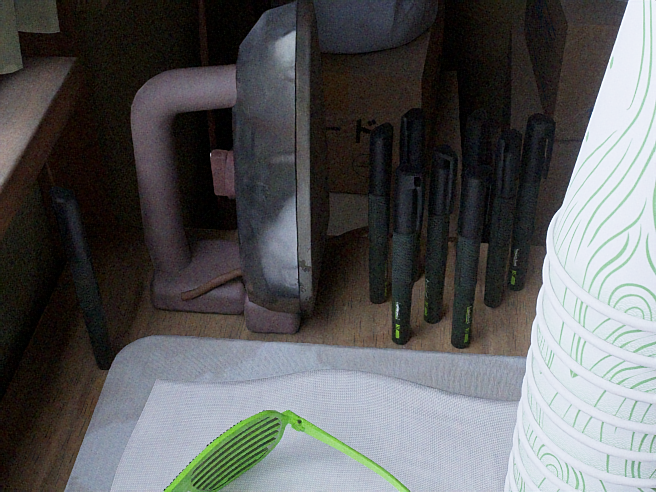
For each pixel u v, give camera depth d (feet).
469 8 5.324
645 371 1.058
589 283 1.039
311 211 1.974
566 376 1.139
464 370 1.972
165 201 2.119
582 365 1.103
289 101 1.865
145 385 1.961
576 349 1.103
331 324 2.229
